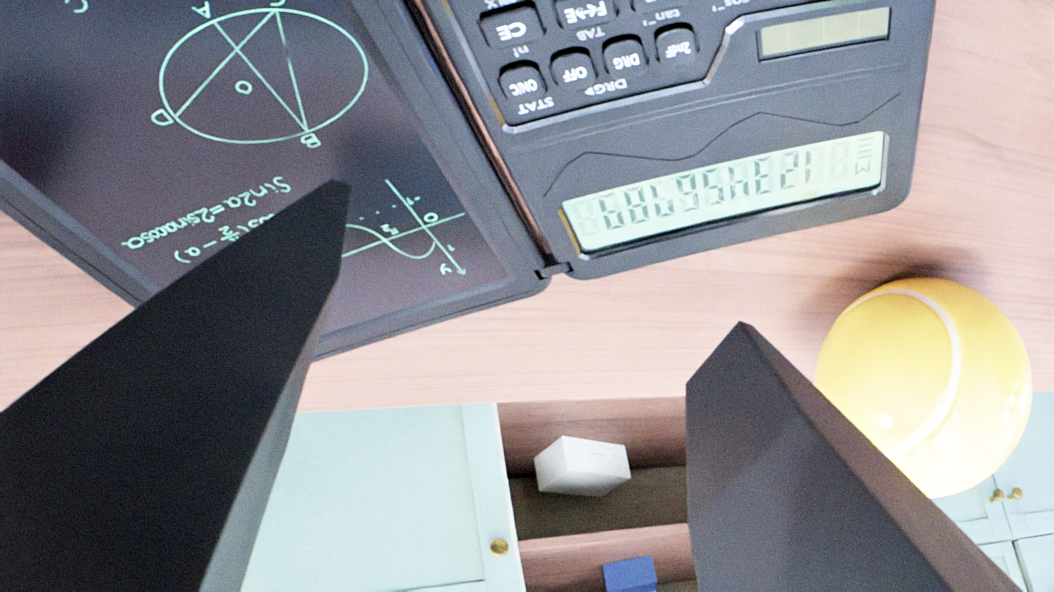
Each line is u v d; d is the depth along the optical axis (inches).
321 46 4.15
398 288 6.54
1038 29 6.15
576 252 6.90
